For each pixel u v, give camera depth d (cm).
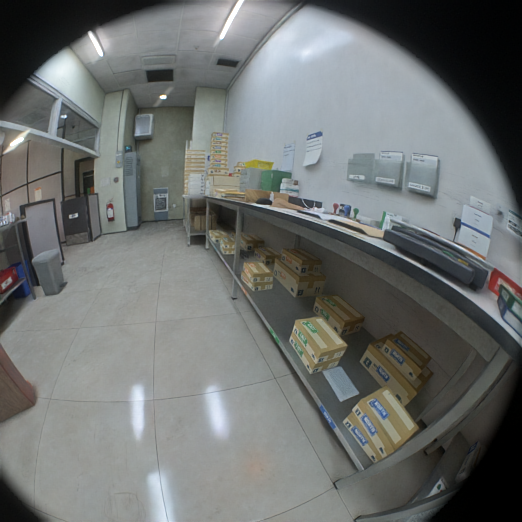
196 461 53.8
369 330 99.3
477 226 25.3
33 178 223.0
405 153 54.9
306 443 60.7
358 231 49.2
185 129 403.2
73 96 115.8
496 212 19.2
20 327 93.9
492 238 24.4
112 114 242.5
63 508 18.8
